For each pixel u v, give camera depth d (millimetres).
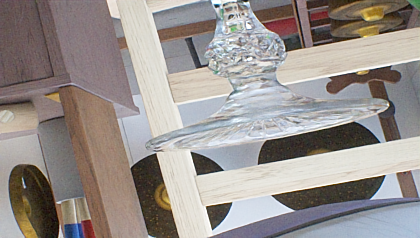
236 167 3721
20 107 1269
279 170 1039
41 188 3712
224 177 1048
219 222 3317
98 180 1200
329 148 3276
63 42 1242
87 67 1342
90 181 1192
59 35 1231
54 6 1250
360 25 2171
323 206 73
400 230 67
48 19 1227
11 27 1238
